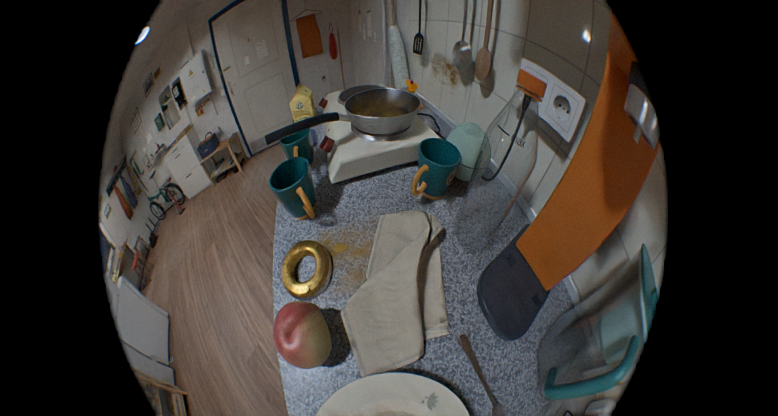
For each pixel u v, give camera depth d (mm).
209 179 1731
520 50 209
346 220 338
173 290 856
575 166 122
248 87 1537
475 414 136
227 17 747
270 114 1936
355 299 241
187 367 469
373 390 158
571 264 148
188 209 1612
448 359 194
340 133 413
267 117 1942
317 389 170
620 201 56
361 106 456
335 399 147
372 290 250
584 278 167
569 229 148
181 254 1151
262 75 1539
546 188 262
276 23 1178
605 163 73
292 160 316
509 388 146
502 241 297
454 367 185
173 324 637
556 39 114
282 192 264
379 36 913
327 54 1736
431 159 367
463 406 134
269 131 2086
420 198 366
